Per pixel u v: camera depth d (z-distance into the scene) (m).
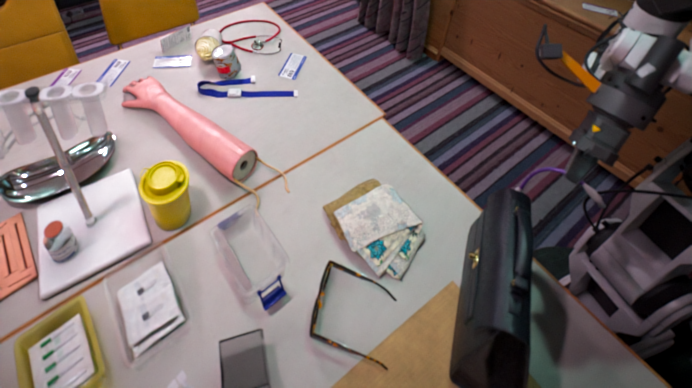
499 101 2.341
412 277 0.900
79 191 0.887
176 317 0.806
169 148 1.159
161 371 0.765
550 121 2.077
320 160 1.139
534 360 0.795
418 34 2.502
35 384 0.719
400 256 0.916
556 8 1.870
